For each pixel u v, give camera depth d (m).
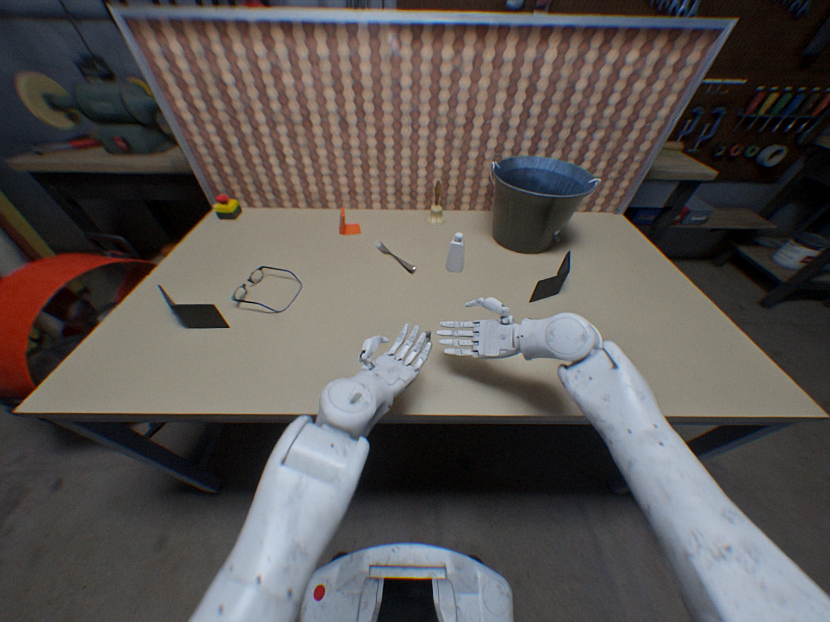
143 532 1.104
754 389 0.665
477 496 1.202
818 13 1.345
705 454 0.836
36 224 2.160
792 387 0.670
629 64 0.889
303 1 1.333
